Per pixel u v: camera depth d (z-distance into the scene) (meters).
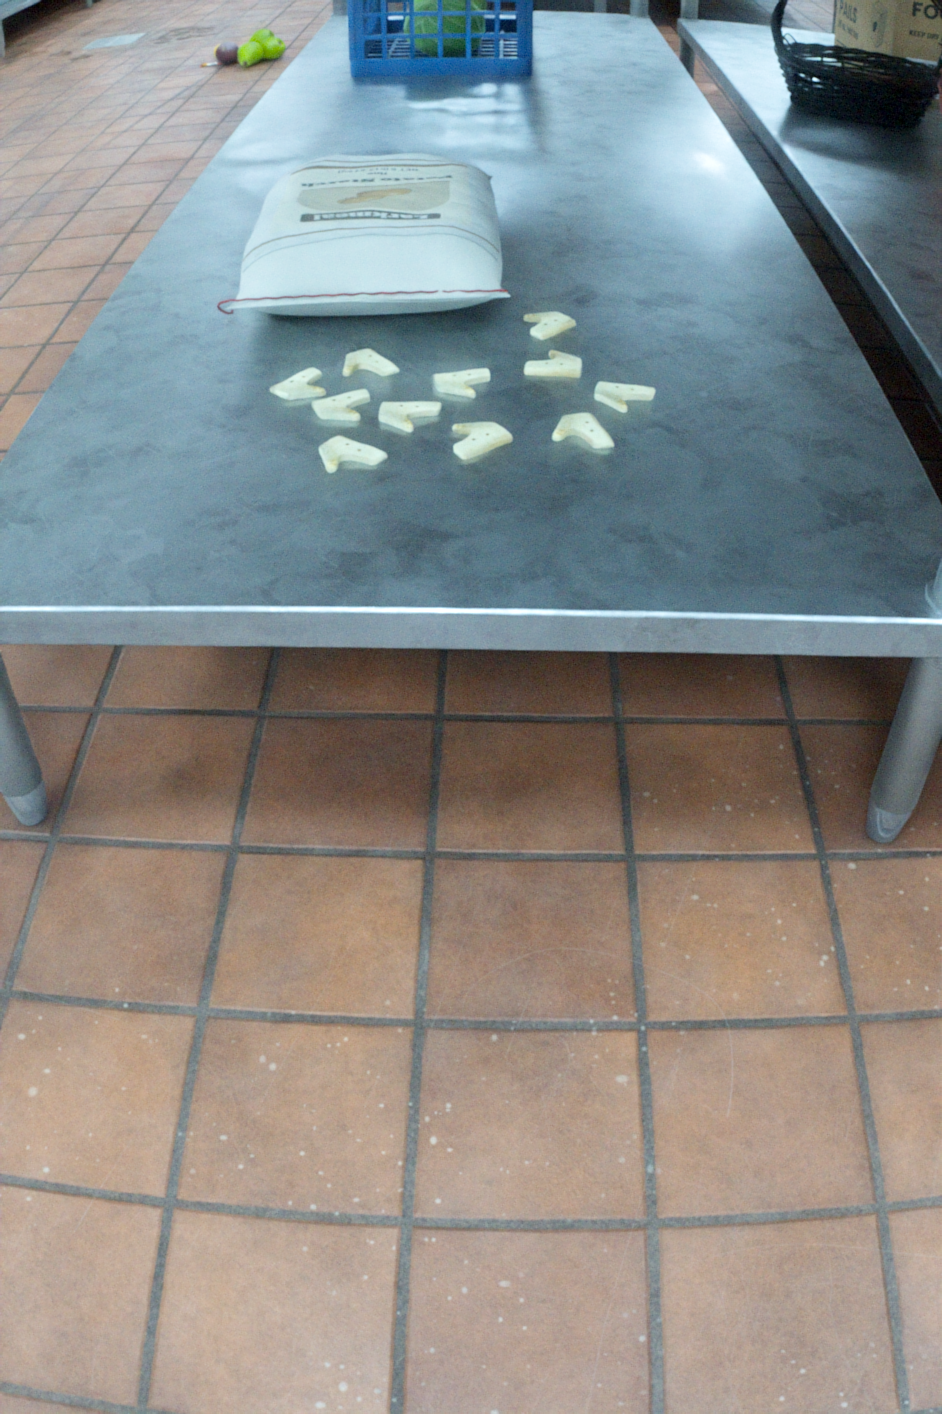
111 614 0.790
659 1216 0.712
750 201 1.405
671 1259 0.688
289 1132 0.763
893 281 1.222
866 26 1.984
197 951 0.876
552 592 0.794
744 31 2.421
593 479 0.897
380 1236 0.705
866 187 1.489
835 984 0.846
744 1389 0.614
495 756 1.029
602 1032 0.823
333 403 0.976
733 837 0.957
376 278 1.065
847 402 0.998
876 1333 0.634
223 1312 0.659
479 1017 0.834
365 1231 0.708
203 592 0.797
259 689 1.094
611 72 1.973
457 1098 0.784
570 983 0.855
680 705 1.074
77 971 0.858
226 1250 0.693
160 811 0.982
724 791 0.995
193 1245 0.695
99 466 0.924
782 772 1.011
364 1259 0.692
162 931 0.889
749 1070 0.794
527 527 0.850
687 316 1.124
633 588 0.797
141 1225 0.703
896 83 1.676
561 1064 0.804
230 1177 0.735
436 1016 0.835
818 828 0.962
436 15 1.858
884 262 1.265
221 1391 0.616
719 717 1.062
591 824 0.971
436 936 0.888
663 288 1.175
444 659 1.123
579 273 1.202
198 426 0.967
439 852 0.950
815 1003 0.834
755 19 3.899
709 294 1.167
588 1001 0.843
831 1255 0.681
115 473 0.915
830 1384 0.610
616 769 1.016
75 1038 0.813
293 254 1.069
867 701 1.076
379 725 1.058
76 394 1.021
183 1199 0.720
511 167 1.489
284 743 1.042
